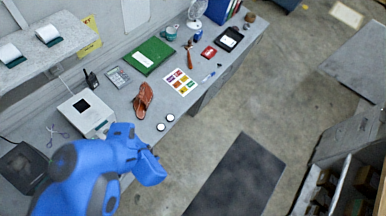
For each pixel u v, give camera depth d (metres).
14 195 0.916
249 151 2.038
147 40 1.455
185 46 1.496
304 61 2.822
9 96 0.907
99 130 1.039
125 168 0.485
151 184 0.548
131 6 1.151
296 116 2.355
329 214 1.385
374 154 1.512
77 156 0.371
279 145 2.138
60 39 0.762
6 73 0.673
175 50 1.459
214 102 2.240
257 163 1.994
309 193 1.843
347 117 2.489
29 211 0.412
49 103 1.124
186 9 1.673
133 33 1.321
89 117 0.993
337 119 2.446
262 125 2.215
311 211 1.685
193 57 1.485
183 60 1.455
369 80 2.469
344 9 3.670
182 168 1.848
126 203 1.641
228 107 2.243
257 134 2.152
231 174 1.898
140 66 1.340
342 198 1.456
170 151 1.900
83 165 0.373
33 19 0.783
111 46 1.232
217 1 1.560
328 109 2.494
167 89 1.318
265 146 2.103
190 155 1.917
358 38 2.247
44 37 0.721
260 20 1.834
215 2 1.576
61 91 1.139
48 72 0.979
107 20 1.078
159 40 1.476
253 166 1.973
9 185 0.930
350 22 3.504
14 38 0.740
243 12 1.843
